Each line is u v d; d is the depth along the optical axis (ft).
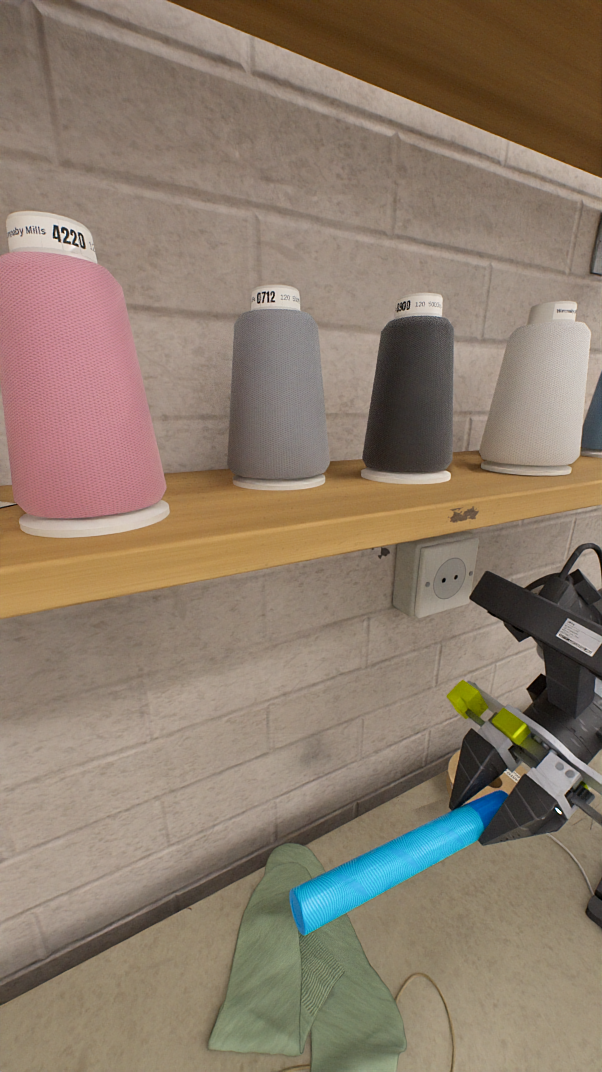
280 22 0.804
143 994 1.190
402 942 1.303
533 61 0.898
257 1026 1.099
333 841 1.604
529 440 0.926
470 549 1.549
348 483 0.875
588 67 0.915
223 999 1.179
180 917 1.368
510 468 0.972
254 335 0.738
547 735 1.039
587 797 0.999
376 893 0.883
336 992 1.187
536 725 1.065
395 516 0.656
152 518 0.581
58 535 0.523
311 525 0.589
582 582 1.058
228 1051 1.085
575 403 0.903
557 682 1.014
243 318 0.748
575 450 0.937
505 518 0.785
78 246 0.485
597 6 0.774
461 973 1.232
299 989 1.186
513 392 0.933
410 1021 1.136
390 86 0.968
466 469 1.054
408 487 0.832
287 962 1.240
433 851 0.955
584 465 1.115
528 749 1.079
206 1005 1.168
